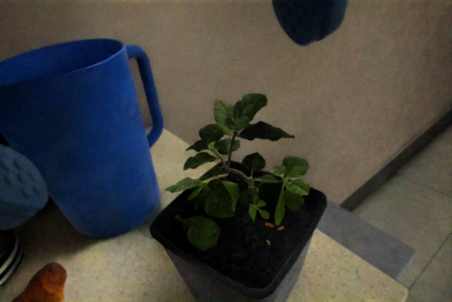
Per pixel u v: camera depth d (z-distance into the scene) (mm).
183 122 550
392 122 1192
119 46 284
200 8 485
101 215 291
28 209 71
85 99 231
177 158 417
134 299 254
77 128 239
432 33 1108
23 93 215
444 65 1322
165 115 520
